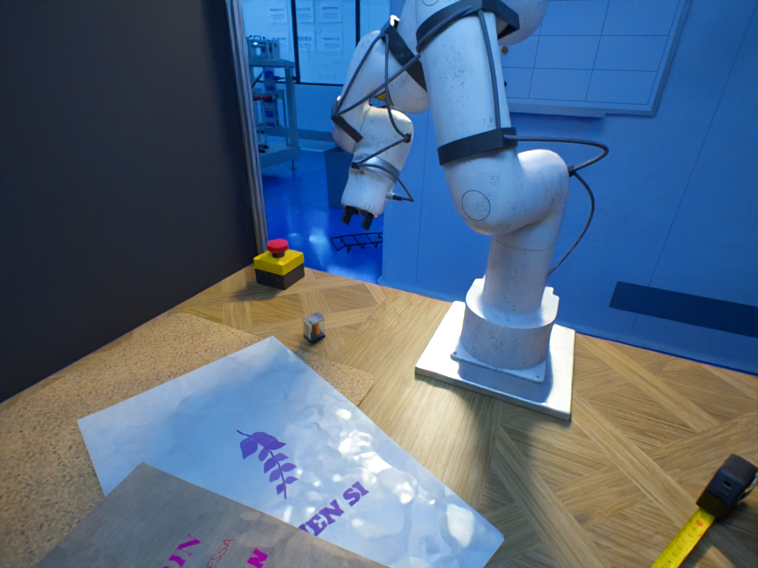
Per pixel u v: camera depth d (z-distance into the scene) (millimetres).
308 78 8422
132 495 385
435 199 2140
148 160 597
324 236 3183
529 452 450
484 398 523
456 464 434
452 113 381
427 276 2359
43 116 468
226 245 779
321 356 590
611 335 2059
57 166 492
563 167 458
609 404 520
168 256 665
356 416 482
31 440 441
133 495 385
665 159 1666
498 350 535
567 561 350
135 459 422
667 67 1529
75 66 486
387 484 409
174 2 581
